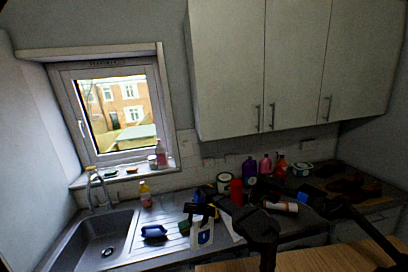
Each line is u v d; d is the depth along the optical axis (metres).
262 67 0.918
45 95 1.117
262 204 1.158
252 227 0.437
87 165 1.405
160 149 1.275
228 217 1.075
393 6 0.965
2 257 0.700
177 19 1.049
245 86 0.932
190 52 0.913
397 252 0.574
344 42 0.971
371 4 0.934
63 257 0.958
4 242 0.735
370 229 0.589
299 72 0.971
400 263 0.551
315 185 1.299
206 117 0.941
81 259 1.078
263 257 0.431
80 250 1.097
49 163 1.070
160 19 1.031
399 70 1.096
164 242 0.950
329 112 1.047
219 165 1.424
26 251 0.838
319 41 0.939
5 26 0.893
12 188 0.821
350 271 0.697
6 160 0.811
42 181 0.999
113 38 1.012
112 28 0.997
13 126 0.872
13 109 0.884
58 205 1.093
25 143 0.926
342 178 1.234
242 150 1.425
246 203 1.130
